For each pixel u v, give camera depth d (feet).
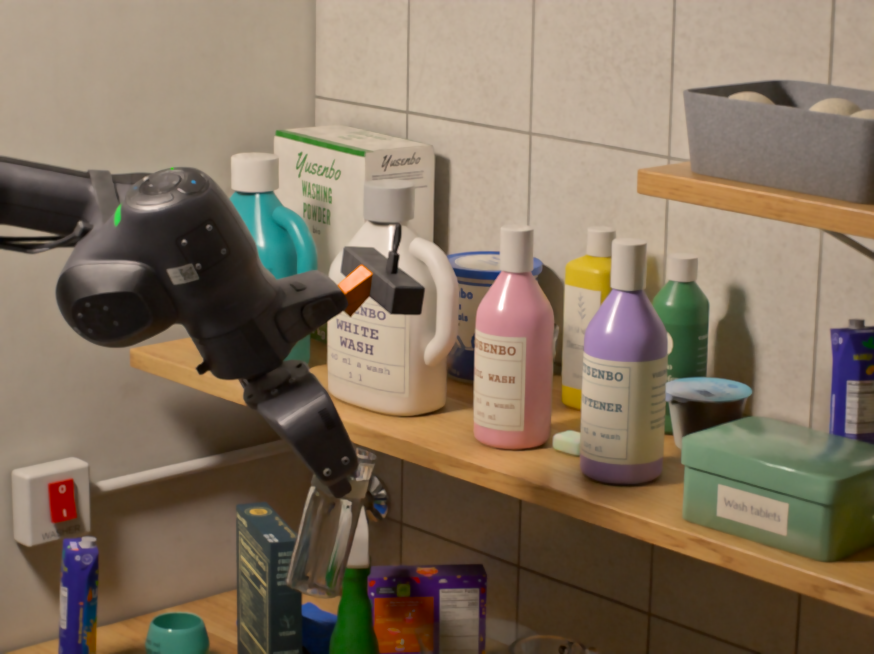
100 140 8.093
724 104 6.002
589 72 7.644
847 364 6.423
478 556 8.435
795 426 6.468
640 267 6.601
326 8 8.627
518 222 8.011
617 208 7.641
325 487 6.413
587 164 7.716
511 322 6.920
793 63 6.984
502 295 6.949
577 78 7.690
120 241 6.004
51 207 6.405
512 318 6.918
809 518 6.041
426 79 8.262
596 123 7.655
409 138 8.380
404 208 7.343
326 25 8.642
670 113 7.398
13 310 7.968
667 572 7.714
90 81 8.015
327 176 8.173
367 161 7.981
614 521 6.482
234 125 8.504
